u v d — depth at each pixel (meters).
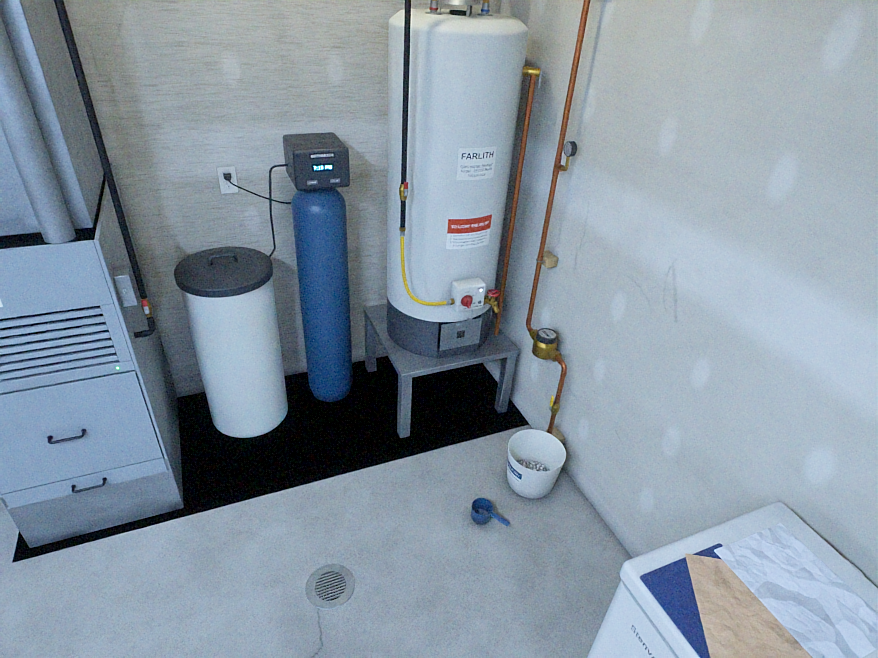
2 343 1.638
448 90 1.894
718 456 1.703
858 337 1.261
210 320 2.208
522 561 2.159
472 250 2.266
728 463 1.672
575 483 2.498
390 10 2.216
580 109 2.012
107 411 1.889
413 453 2.592
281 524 2.233
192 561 2.078
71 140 1.585
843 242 1.255
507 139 2.094
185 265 2.244
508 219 2.634
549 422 2.468
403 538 2.213
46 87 1.428
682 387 1.790
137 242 2.329
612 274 2.010
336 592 2.009
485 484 2.464
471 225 2.196
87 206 1.630
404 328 2.525
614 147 1.884
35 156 1.430
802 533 1.312
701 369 1.704
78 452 1.933
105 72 1.970
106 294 1.677
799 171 1.318
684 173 1.632
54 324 1.667
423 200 2.138
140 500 2.161
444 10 2.097
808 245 1.330
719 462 1.703
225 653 1.817
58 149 1.512
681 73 1.579
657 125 1.694
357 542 2.186
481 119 1.965
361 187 2.580
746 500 1.634
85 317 1.823
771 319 1.455
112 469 2.028
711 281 1.611
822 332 1.336
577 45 1.855
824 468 1.392
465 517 2.313
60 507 2.035
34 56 1.385
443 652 1.859
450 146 2.001
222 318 2.204
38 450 1.870
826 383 1.349
